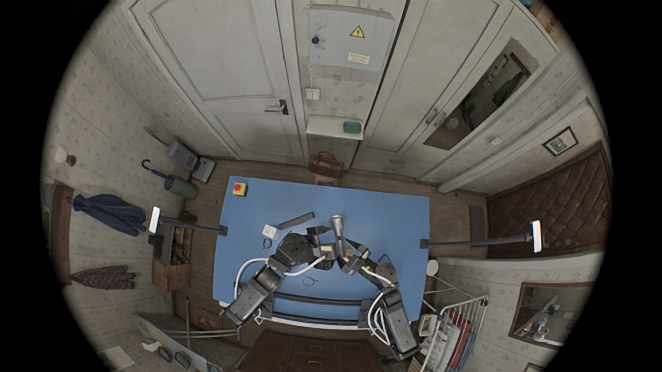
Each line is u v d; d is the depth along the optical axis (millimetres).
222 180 1927
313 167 1377
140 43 327
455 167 1455
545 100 340
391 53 613
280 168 1990
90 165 428
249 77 808
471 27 317
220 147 1710
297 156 1770
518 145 735
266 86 885
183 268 1430
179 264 1377
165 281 1104
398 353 327
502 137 829
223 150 1782
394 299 423
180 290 1449
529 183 1109
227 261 836
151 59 478
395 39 540
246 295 365
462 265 1232
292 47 603
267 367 764
